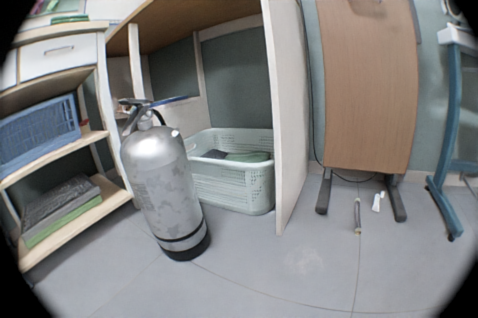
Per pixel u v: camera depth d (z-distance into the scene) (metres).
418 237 0.379
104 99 0.550
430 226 0.390
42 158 0.362
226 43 0.887
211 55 0.956
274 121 0.429
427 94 0.506
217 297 0.364
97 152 0.958
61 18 0.292
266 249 0.516
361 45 0.473
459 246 0.235
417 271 0.271
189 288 0.388
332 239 0.505
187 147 0.966
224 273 0.441
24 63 0.207
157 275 0.421
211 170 0.645
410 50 0.381
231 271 0.447
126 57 1.021
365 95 0.536
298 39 0.586
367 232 0.490
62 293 0.232
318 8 0.485
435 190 0.477
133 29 0.560
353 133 0.607
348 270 0.380
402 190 0.635
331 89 0.590
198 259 0.492
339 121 0.618
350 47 0.496
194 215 0.473
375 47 0.450
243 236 0.580
